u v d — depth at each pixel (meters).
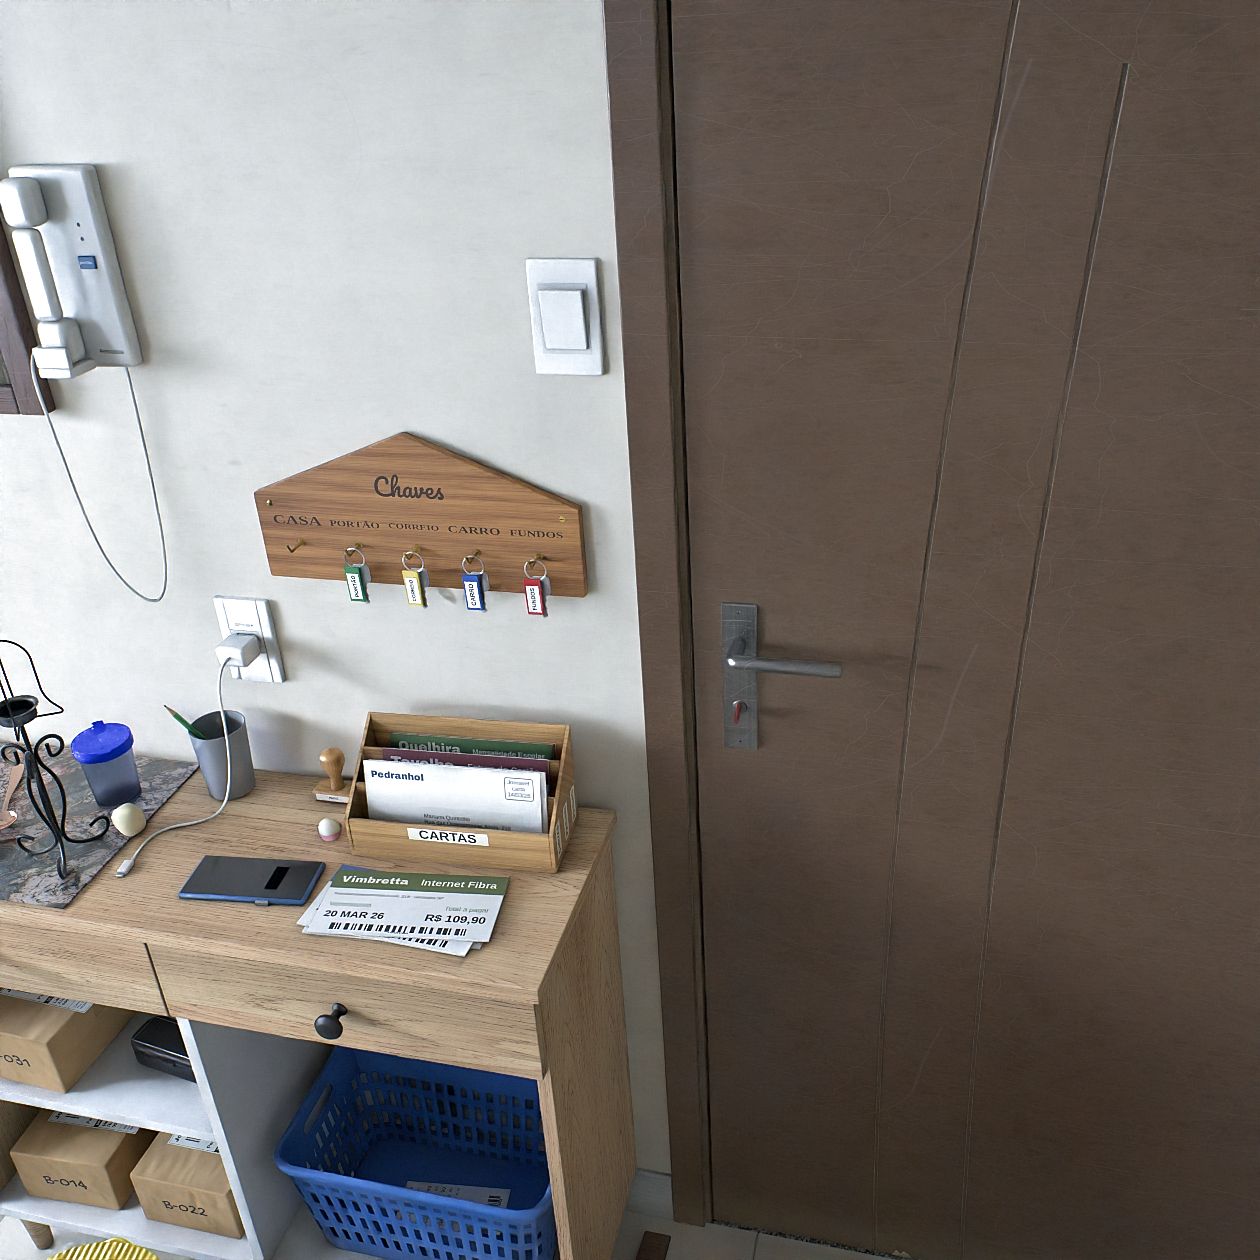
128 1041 1.799
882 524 1.297
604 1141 1.670
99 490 1.536
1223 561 1.224
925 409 1.226
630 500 1.356
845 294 1.192
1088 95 1.059
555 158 1.198
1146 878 1.425
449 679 1.540
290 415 1.414
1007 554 1.278
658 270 1.214
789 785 1.489
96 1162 1.808
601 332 1.267
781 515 1.321
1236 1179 1.613
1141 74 1.042
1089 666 1.315
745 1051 1.729
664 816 1.545
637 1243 1.907
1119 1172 1.659
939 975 1.573
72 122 1.307
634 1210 1.950
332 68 1.210
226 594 1.565
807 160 1.142
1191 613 1.258
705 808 1.539
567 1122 1.480
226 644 1.548
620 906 1.653
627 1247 1.902
